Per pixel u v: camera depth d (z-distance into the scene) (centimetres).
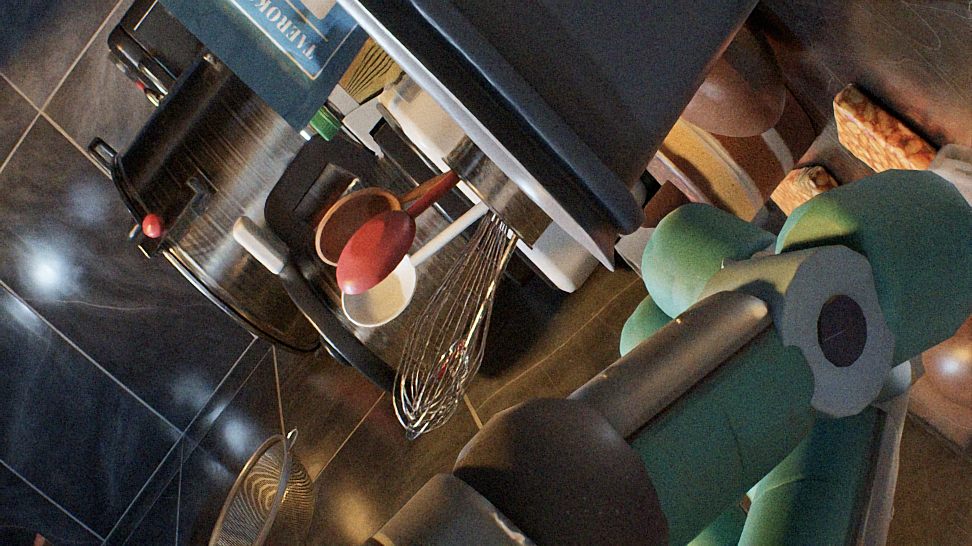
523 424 10.8
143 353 195.6
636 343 20.7
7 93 172.7
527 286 123.2
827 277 12.3
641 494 10.6
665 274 18.7
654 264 18.9
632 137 34.3
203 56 121.8
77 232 184.6
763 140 54.7
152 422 199.9
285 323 128.7
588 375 100.8
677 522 11.0
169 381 199.0
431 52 31.0
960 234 13.2
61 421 192.9
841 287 12.4
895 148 44.1
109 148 132.9
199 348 199.4
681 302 18.6
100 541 202.5
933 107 40.6
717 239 18.2
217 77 122.0
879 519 13.0
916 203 13.2
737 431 11.4
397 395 103.0
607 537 10.3
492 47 31.4
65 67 175.6
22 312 184.5
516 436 10.7
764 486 13.7
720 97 48.2
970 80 35.9
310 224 123.9
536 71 33.0
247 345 202.7
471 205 96.9
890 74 41.6
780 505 12.9
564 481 10.3
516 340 116.7
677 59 34.3
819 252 12.3
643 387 11.3
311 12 70.4
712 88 48.1
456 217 98.1
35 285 184.2
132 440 199.4
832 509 12.7
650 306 20.8
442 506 10.3
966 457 59.9
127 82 180.6
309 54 72.0
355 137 122.8
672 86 34.5
